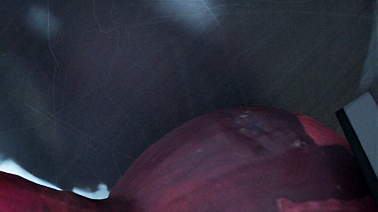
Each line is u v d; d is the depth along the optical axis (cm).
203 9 11.1
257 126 9.5
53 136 11.5
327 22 12.4
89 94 11.3
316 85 13.4
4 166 11.5
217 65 12.0
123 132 12.1
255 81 12.7
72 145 11.9
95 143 12.0
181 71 11.8
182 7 10.9
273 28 12.0
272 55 12.4
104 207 8.2
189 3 11.0
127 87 11.5
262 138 9.1
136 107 11.9
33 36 10.2
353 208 8.0
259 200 7.9
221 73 12.2
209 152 8.9
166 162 9.1
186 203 8.2
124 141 12.3
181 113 12.4
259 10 11.6
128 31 10.8
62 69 10.8
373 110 7.3
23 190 7.5
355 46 13.2
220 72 12.2
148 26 10.9
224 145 9.0
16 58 10.3
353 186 8.3
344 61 13.3
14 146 11.3
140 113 12.0
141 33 10.9
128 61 11.2
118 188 9.5
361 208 8.0
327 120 14.2
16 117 11.0
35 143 11.5
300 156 8.5
